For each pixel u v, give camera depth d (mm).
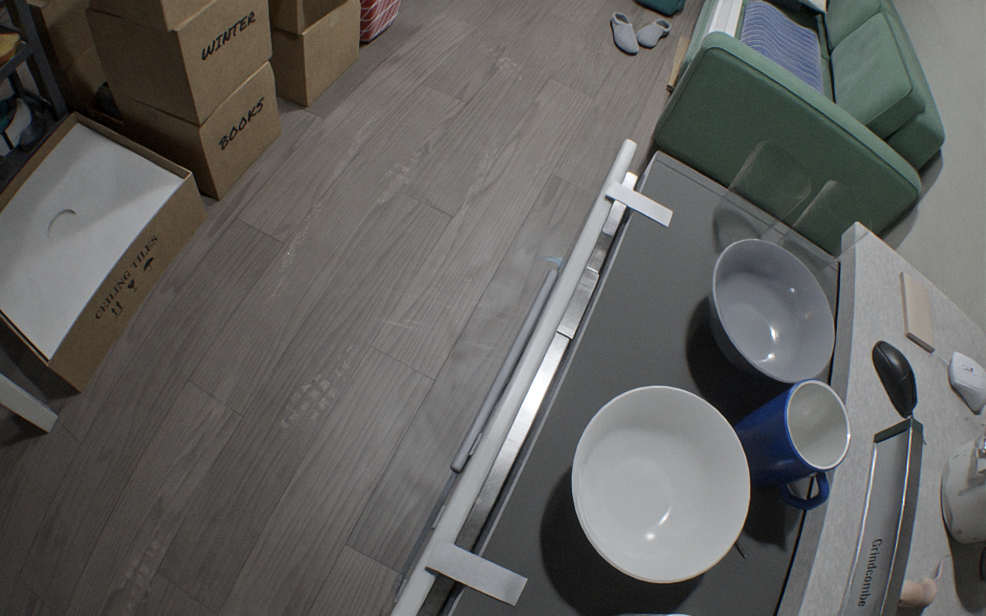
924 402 489
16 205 1156
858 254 560
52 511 1001
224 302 1341
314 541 1145
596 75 1993
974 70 1081
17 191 1174
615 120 1893
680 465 441
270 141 1565
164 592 1006
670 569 368
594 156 1789
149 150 1265
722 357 513
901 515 359
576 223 1650
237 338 1309
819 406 429
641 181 620
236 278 1376
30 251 1114
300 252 1443
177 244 1348
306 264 1431
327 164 1582
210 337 1295
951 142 1190
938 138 1168
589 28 2143
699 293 540
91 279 1128
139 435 1150
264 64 1322
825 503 423
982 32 1027
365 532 1178
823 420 429
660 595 405
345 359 1344
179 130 1232
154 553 1040
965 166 1094
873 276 550
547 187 1690
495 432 451
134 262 1187
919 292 551
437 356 1392
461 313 1454
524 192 1664
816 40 1637
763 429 418
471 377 1385
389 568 1153
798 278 509
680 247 562
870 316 521
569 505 428
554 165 1736
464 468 478
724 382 501
